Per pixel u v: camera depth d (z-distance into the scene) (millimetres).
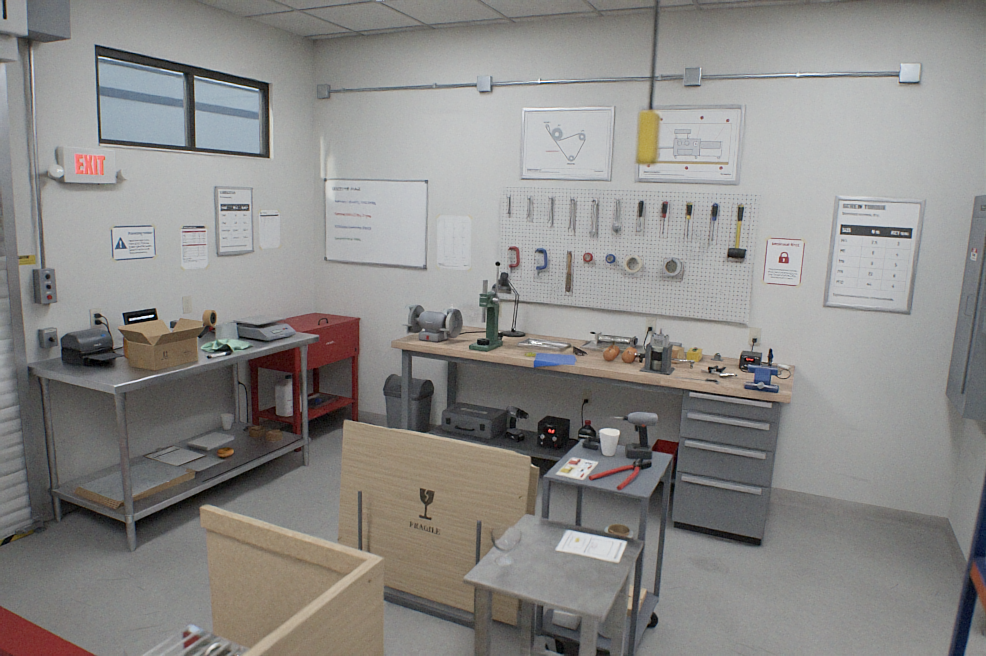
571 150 4497
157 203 4124
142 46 3896
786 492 4250
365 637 1931
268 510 3935
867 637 2907
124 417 3274
